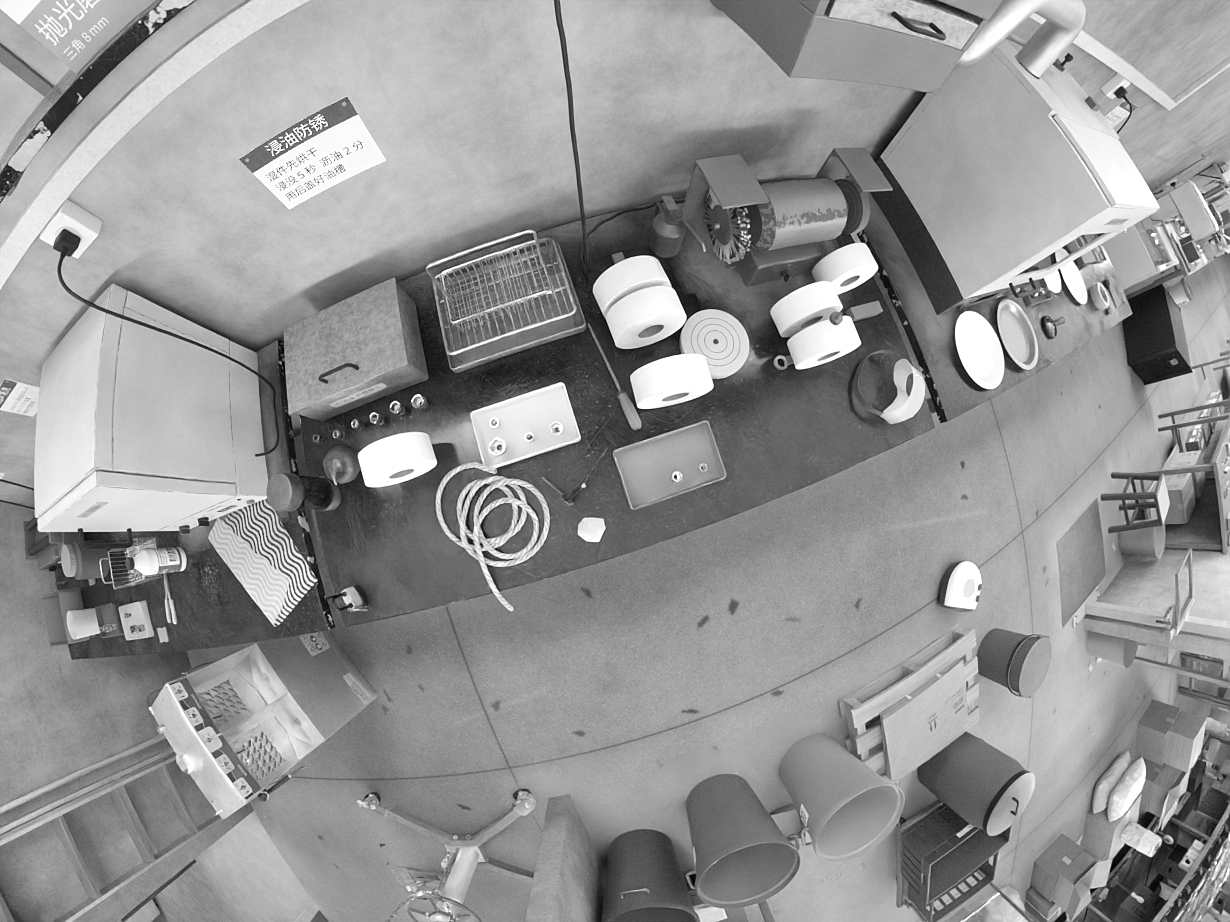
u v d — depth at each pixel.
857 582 1.503
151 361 0.479
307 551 0.770
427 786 1.373
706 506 0.779
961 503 1.542
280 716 1.052
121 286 0.427
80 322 0.369
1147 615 0.892
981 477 1.559
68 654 0.702
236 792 0.620
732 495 0.781
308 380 0.708
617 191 0.842
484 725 1.430
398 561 0.766
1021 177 0.444
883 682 1.407
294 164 0.462
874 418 0.802
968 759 1.067
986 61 0.370
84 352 0.358
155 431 0.474
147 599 0.736
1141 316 1.492
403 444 0.670
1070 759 1.194
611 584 1.523
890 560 1.513
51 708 0.514
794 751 1.349
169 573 0.752
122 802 0.560
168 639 0.716
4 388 0.329
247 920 1.048
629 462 0.790
